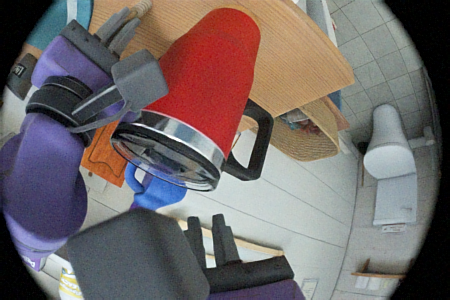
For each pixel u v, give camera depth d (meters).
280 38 0.209
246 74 0.155
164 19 0.229
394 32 0.602
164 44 0.276
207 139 0.122
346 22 0.749
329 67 0.216
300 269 1.054
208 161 0.122
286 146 1.073
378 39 0.715
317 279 1.115
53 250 0.089
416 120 0.992
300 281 1.042
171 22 0.232
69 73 0.107
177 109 0.116
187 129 0.115
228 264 0.120
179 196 0.421
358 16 0.671
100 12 0.224
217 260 0.128
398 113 1.069
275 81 0.280
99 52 0.132
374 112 1.175
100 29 0.138
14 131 0.461
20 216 0.060
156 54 0.302
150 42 0.278
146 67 0.085
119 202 0.663
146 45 0.286
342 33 0.827
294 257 1.040
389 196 1.109
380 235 1.156
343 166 1.502
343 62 0.206
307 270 1.087
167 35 0.257
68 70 0.106
